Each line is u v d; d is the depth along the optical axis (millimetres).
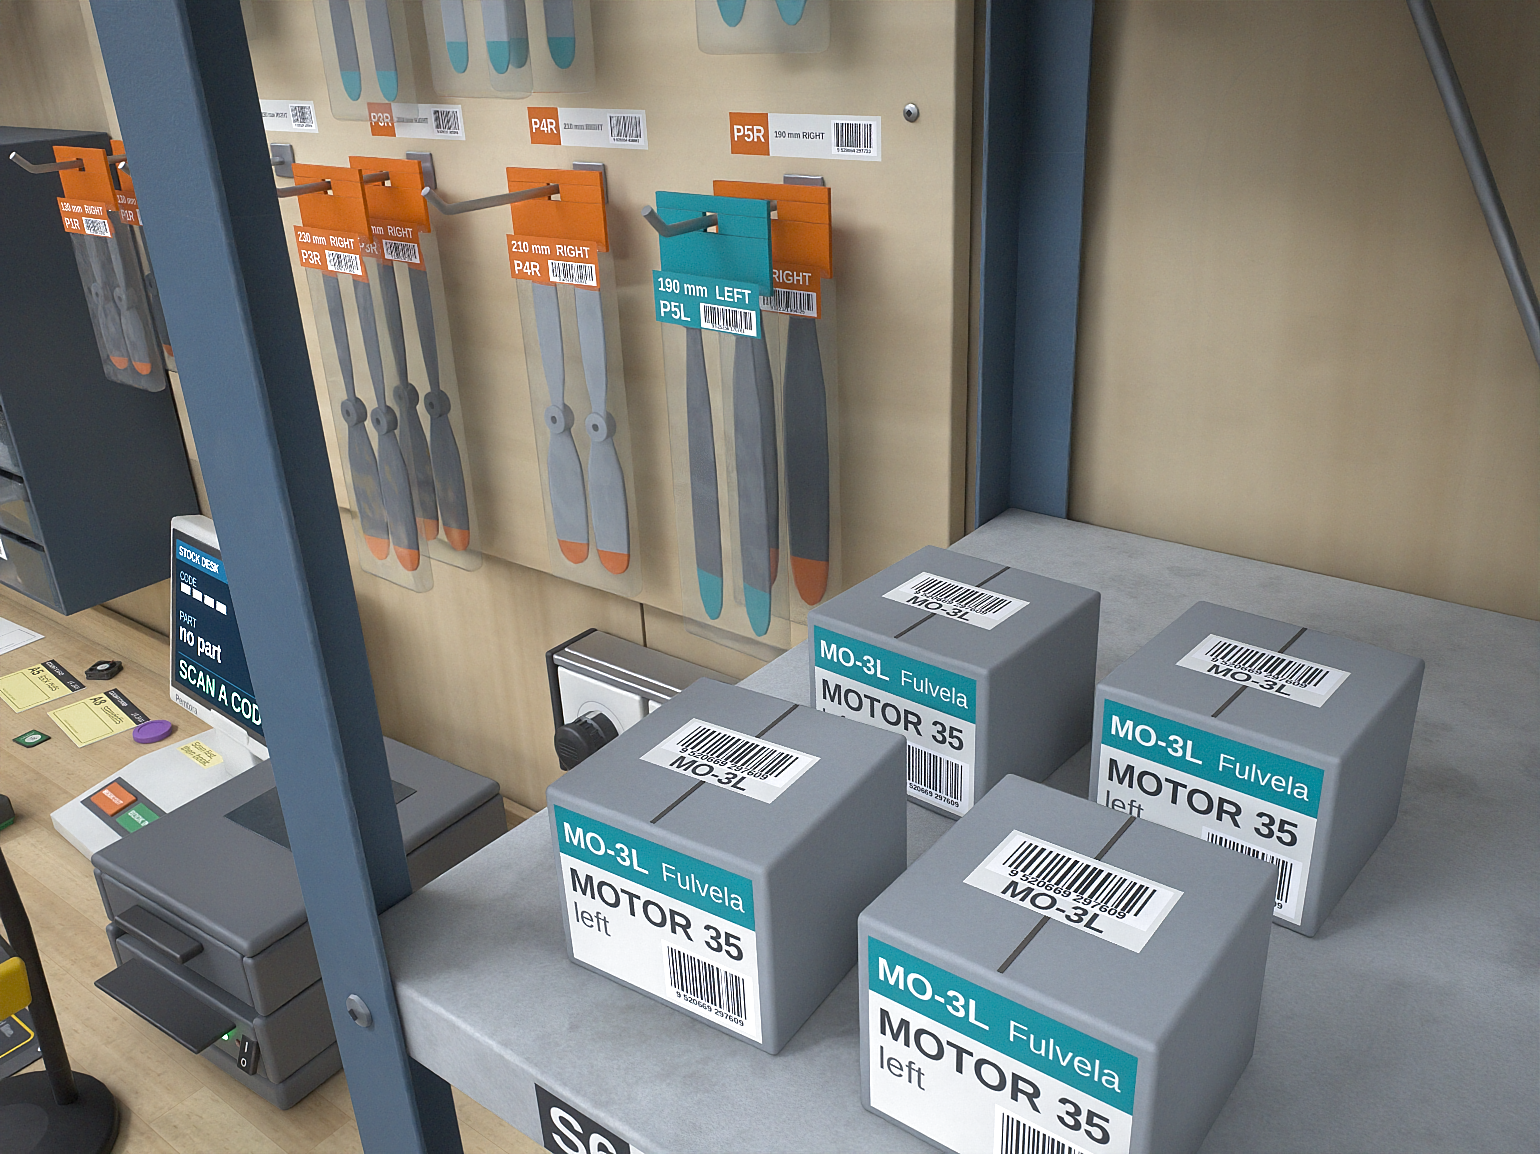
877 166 676
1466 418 566
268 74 965
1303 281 588
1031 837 333
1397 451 589
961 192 660
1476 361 556
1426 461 583
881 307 705
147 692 1464
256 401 308
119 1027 983
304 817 373
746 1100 339
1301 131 566
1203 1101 310
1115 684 403
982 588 469
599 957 379
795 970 350
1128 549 648
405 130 892
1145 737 398
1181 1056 283
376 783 404
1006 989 287
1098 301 651
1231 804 386
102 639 1567
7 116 1281
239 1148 875
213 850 935
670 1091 343
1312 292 587
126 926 895
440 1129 462
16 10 1199
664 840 343
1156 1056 268
